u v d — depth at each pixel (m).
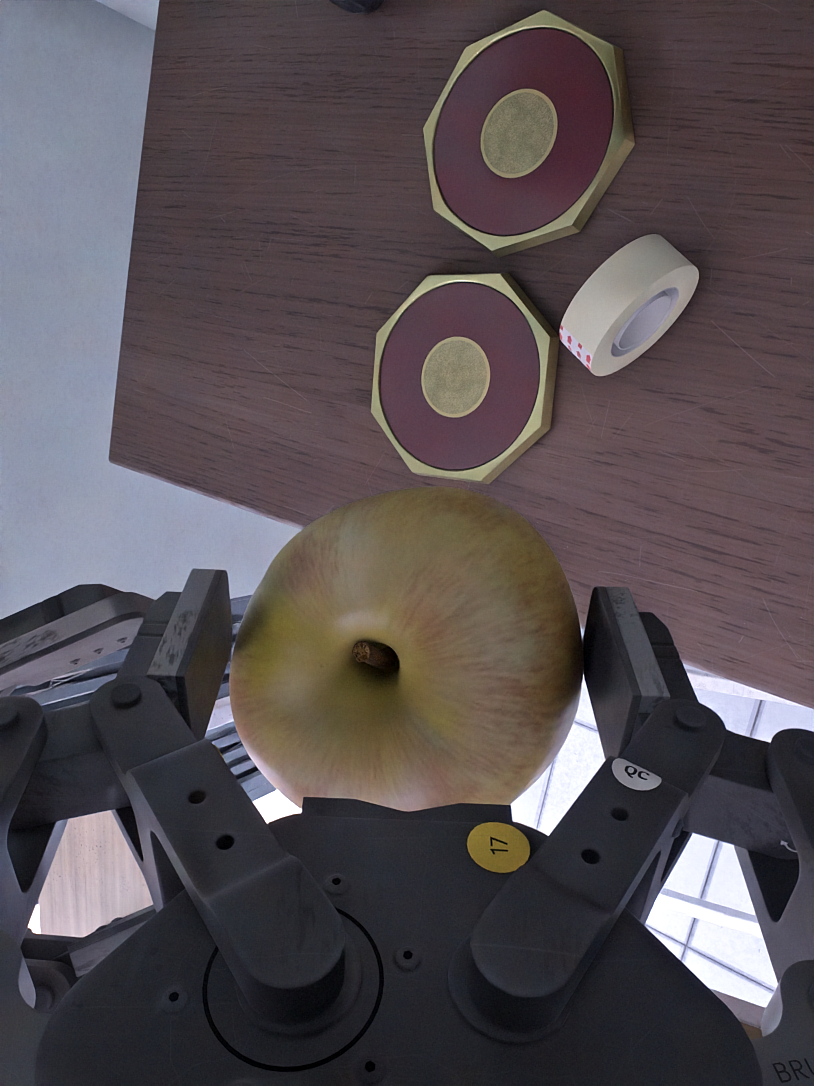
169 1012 0.094
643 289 0.300
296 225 0.453
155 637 0.159
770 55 0.316
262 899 0.097
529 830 0.119
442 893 0.109
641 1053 0.092
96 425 0.840
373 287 0.429
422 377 0.408
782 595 0.332
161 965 0.098
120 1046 0.090
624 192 0.353
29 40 0.680
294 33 0.443
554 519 0.384
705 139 0.333
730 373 0.336
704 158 0.333
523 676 0.159
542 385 0.372
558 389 0.378
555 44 0.355
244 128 0.468
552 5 0.363
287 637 0.170
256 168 0.466
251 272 0.475
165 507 0.945
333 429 0.452
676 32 0.335
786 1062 0.098
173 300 0.513
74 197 0.753
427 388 0.407
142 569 0.942
